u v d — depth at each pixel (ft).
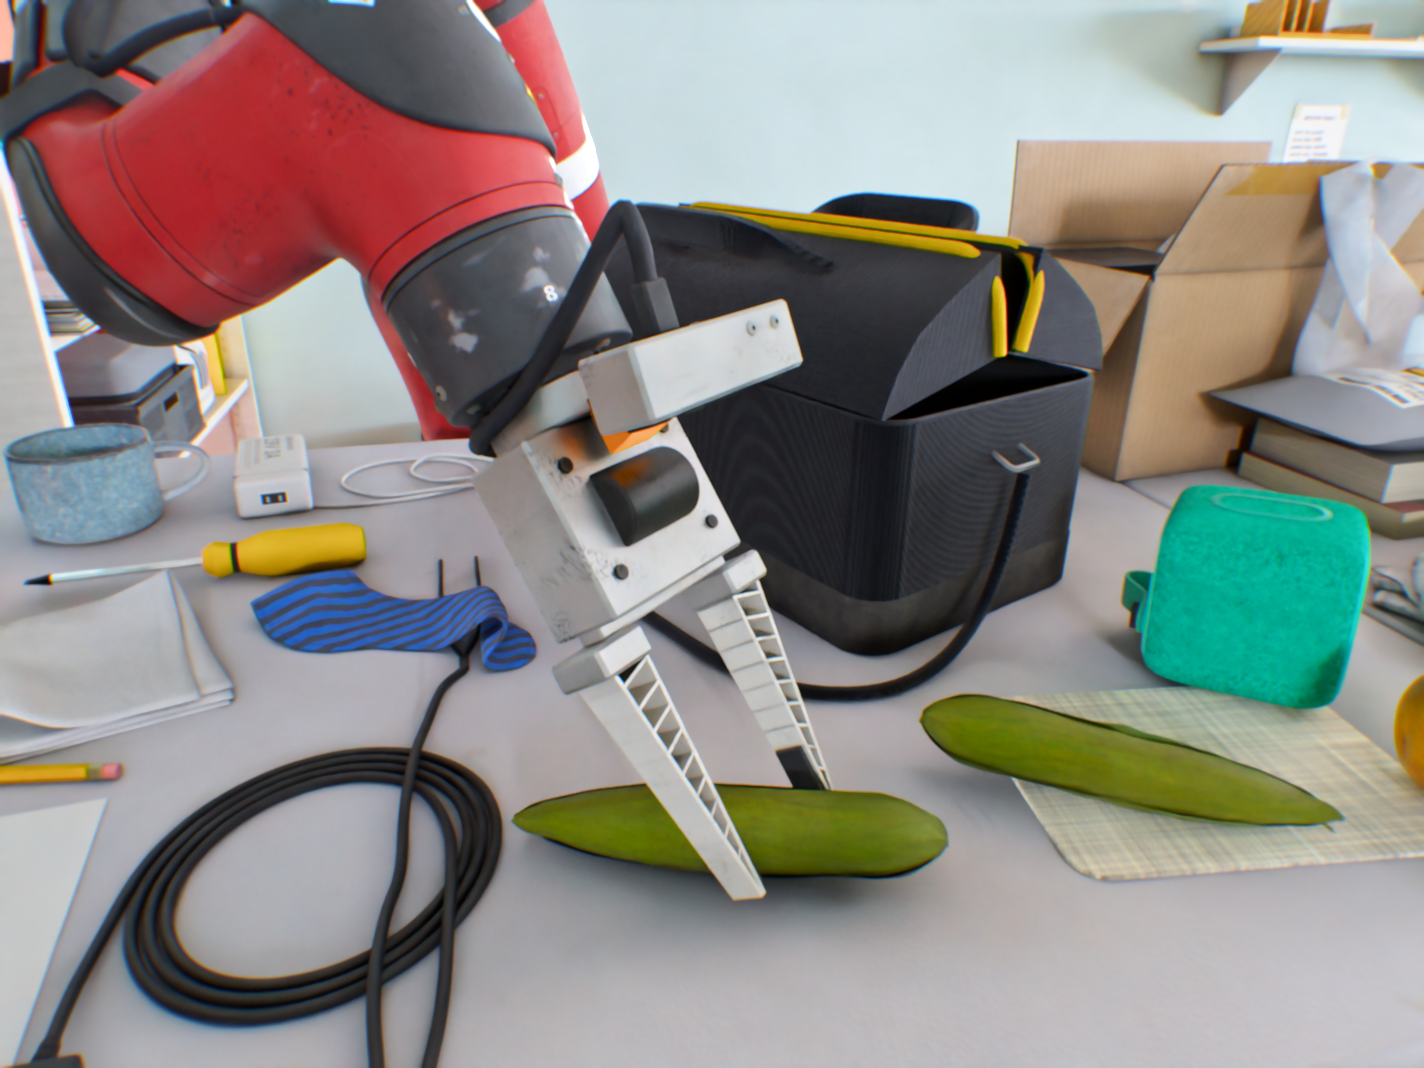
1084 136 8.037
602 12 6.930
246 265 1.224
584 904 1.243
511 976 1.138
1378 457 2.421
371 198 1.114
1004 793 1.459
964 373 1.720
